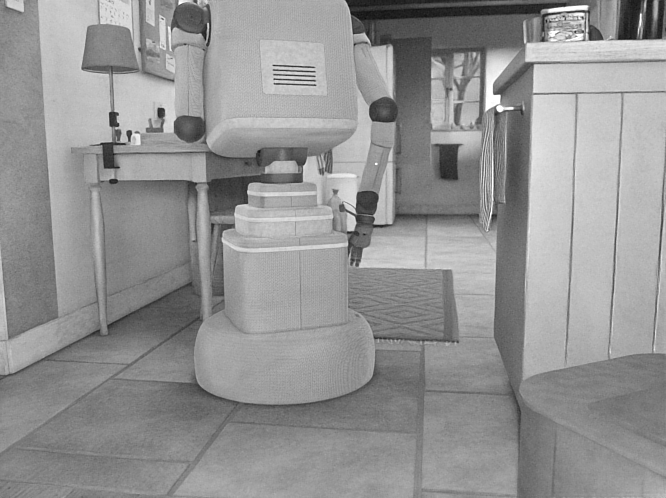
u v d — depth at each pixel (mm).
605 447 823
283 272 1778
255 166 2932
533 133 1278
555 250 1304
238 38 1692
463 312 2752
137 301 2847
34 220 2109
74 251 2360
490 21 7320
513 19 7277
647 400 934
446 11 7174
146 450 1453
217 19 1703
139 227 2895
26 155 2060
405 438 1509
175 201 3307
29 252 2084
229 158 2547
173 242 3288
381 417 1634
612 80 1235
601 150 1262
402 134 6694
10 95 1973
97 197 2352
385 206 6180
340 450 1449
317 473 1342
